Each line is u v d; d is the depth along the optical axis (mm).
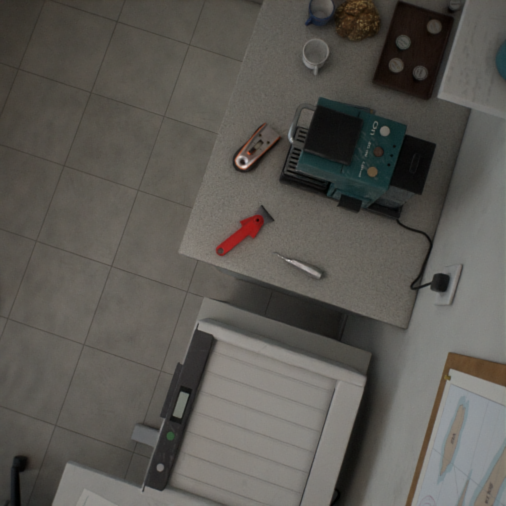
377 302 1309
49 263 2234
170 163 2279
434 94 1363
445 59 1373
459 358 927
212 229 1327
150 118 2299
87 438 2161
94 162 2279
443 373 976
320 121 1099
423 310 1230
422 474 924
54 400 2177
